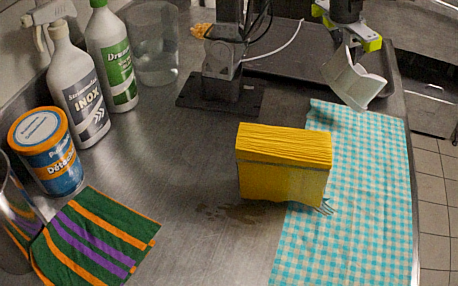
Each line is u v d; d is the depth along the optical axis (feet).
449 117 5.615
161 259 1.466
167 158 1.932
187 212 1.660
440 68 6.658
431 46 4.873
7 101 1.562
